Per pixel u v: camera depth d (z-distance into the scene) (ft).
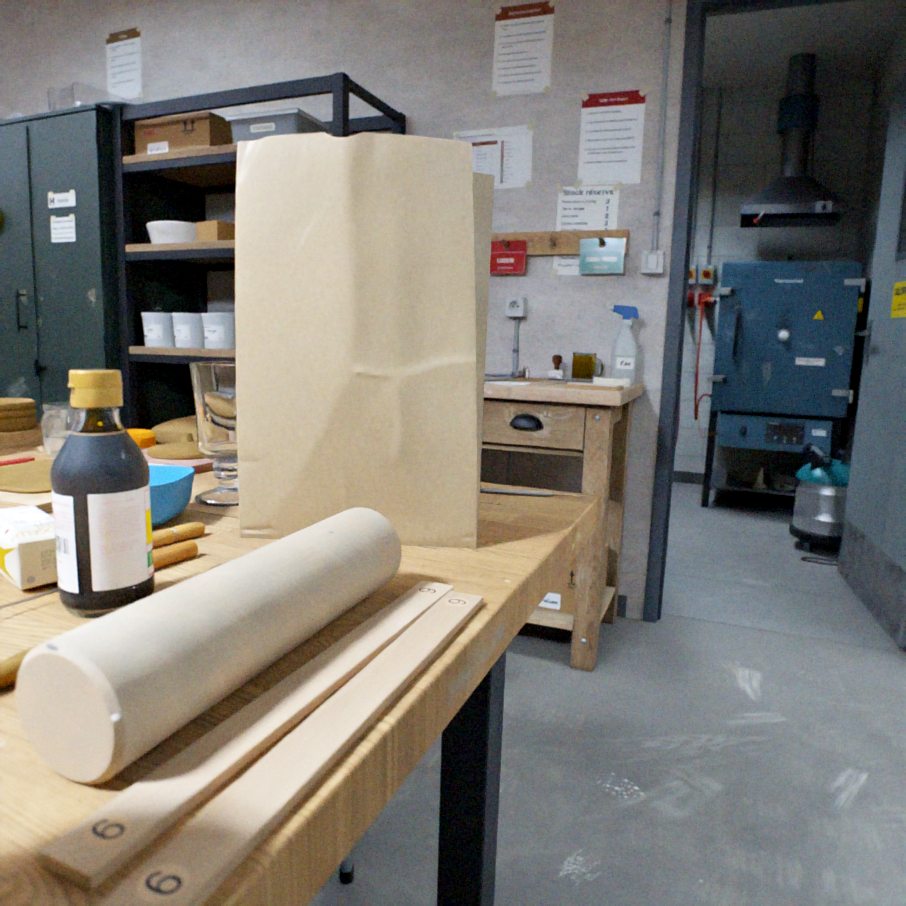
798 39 12.090
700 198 15.140
